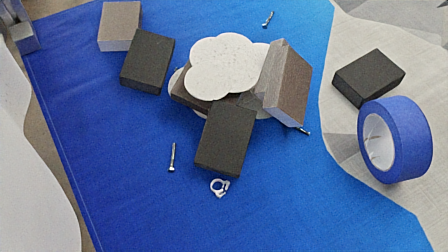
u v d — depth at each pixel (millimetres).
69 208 540
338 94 679
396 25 769
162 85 667
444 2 804
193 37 748
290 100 591
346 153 619
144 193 581
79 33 751
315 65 713
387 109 521
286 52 594
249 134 581
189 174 598
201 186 588
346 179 595
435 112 661
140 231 551
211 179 594
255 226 556
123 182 590
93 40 742
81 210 567
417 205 574
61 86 684
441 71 708
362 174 600
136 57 660
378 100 547
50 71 702
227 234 550
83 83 688
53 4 1954
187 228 554
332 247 541
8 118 460
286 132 638
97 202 573
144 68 655
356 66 673
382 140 602
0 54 578
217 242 544
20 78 638
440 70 709
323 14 783
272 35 752
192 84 611
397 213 568
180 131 638
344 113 659
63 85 685
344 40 747
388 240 547
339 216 565
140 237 547
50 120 647
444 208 572
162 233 550
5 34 741
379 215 566
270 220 561
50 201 456
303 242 545
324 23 770
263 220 561
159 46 676
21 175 387
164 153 616
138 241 544
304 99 618
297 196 580
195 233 550
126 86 668
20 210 364
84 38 745
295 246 542
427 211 570
